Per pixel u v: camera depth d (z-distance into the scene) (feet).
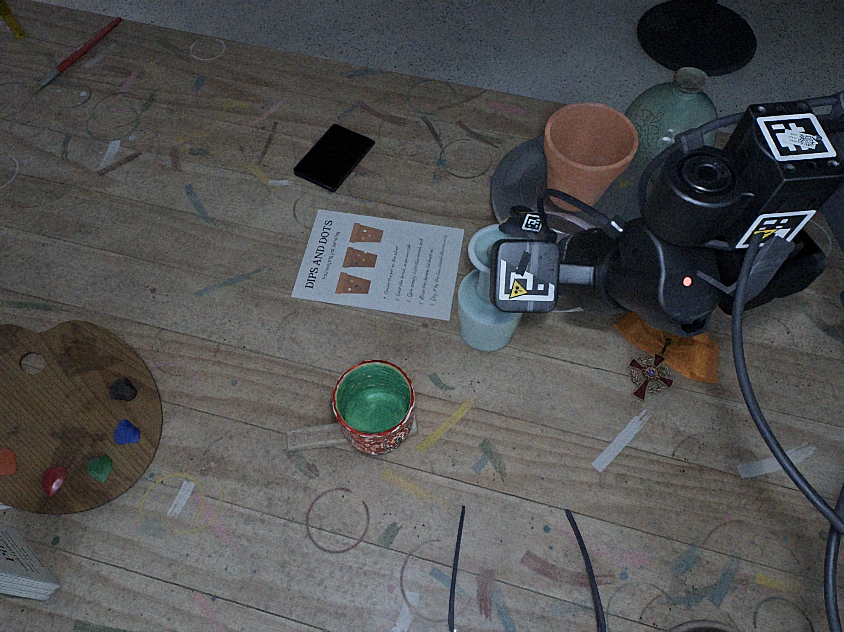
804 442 2.393
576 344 2.595
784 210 1.074
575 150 2.470
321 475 2.328
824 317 2.658
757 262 1.153
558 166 2.236
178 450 2.375
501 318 2.336
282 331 2.624
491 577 2.156
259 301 2.696
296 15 7.546
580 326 2.637
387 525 2.240
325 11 7.584
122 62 3.435
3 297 2.705
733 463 2.352
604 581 2.152
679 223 1.132
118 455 2.353
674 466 2.346
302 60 3.449
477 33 7.389
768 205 1.057
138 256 2.810
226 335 2.615
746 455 2.367
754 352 2.578
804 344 2.596
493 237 2.184
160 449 2.377
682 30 7.239
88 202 2.960
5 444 2.375
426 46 7.278
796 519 2.255
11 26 3.455
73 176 3.038
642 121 2.776
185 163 3.081
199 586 2.144
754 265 1.156
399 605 2.114
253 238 2.860
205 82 3.362
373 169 3.065
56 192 2.989
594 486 2.309
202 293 2.716
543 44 7.292
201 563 2.180
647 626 2.086
